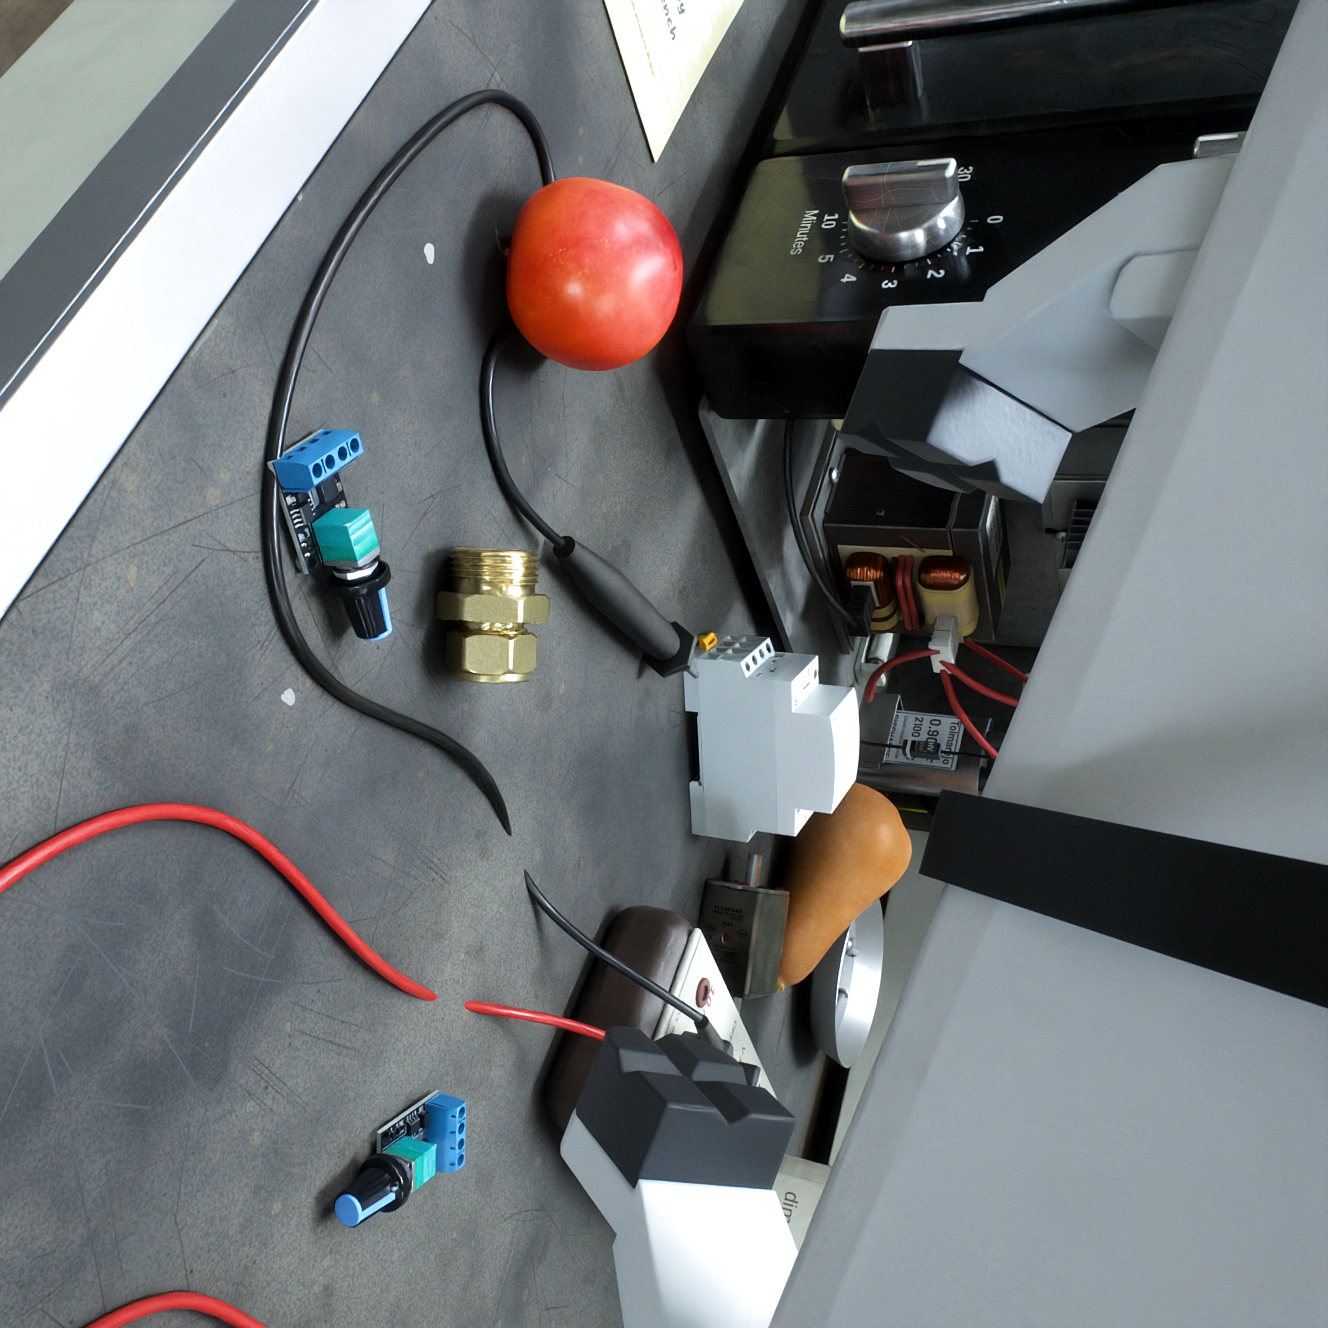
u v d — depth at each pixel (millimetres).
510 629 355
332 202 305
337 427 314
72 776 250
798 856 664
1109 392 121
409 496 344
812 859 656
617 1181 126
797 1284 91
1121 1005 75
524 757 415
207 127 273
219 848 289
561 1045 454
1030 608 748
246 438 286
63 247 260
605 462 450
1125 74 465
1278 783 71
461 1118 372
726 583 571
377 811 343
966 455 122
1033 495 128
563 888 449
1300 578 74
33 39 689
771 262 465
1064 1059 77
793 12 587
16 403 230
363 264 318
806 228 470
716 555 557
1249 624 75
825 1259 89
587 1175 130
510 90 373
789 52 586
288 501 295
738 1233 125
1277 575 75
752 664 529
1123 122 455
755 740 528
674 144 480
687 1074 136
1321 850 68
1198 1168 69
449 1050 388
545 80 390
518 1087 431
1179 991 72
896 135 490
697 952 470
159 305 259
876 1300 84
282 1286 324
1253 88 438
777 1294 122
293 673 307
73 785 250
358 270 316
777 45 571
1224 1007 70
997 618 657
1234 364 82
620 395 457
